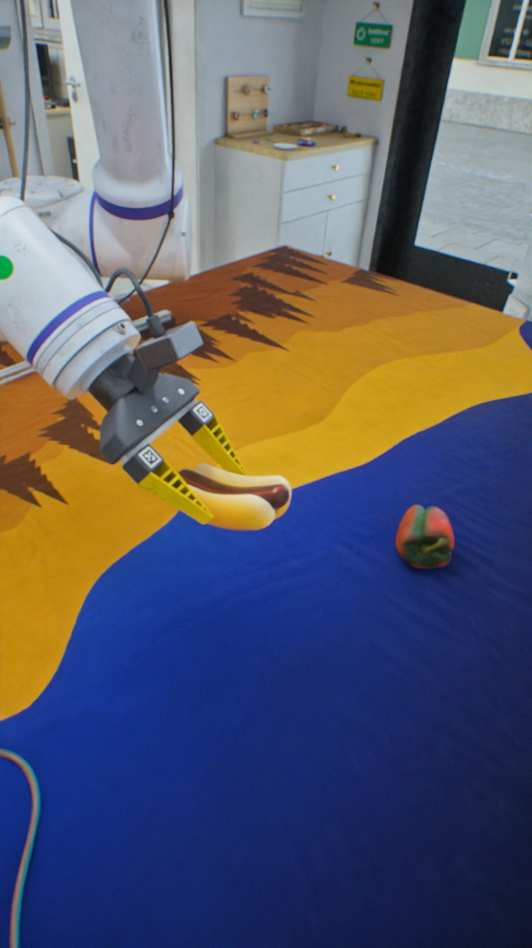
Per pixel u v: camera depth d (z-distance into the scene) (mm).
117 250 1099
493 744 622
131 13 795
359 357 1305
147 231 1060
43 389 1126
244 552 820
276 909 498
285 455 1003
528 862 536
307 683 666
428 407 1154
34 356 537
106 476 933
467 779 592
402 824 555
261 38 3098
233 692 652
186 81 2937
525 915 504
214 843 534
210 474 620
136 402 552
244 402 1130
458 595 781
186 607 740
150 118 922
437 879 522
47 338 523
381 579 795
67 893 498
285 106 3444
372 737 621
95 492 901
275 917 493
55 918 484
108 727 613
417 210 3701
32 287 516
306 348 1325
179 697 644
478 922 498
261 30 3075
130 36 816
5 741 596
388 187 3546
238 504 537
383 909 502
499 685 678
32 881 503
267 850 532
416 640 720
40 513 858
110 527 844
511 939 490
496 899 512
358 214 3647
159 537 834
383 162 3512
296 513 890
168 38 796
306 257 1812
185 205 1098
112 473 940
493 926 497
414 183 3639
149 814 550
